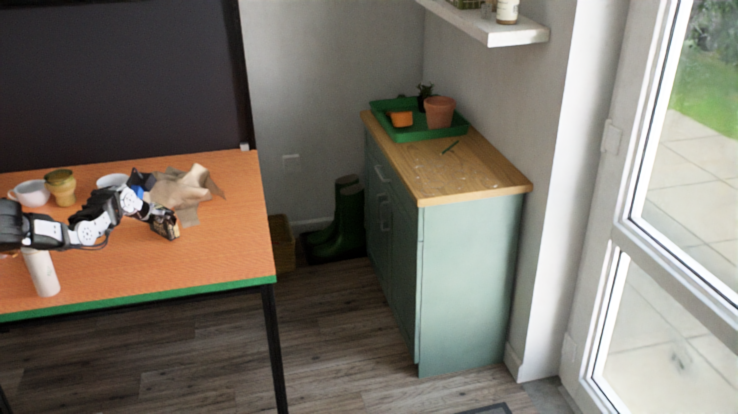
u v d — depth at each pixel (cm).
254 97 288.5
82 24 202.4
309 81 291.1
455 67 258.8
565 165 190.0
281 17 273.4
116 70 211.9
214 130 230.3
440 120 239.2
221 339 261.0
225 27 212.8
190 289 160.0
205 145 232.4
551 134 187.5
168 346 257.8
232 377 241.6
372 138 253.2
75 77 210.1
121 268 167.3
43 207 198.2
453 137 238.4
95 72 210.7
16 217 119.3
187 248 175.5
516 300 229.8
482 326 233.2
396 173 216.9
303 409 226.8
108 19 203.3
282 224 321.5
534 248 209.3
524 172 208.9
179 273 164.8
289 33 277.7
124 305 159.2
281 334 263.1
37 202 195.8
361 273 300.9
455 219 205.0
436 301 221.3
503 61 213.2
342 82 295.2
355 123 307.5
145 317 274.7
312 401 230.1
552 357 233.6
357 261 310.0
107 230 144.5
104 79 212.5
